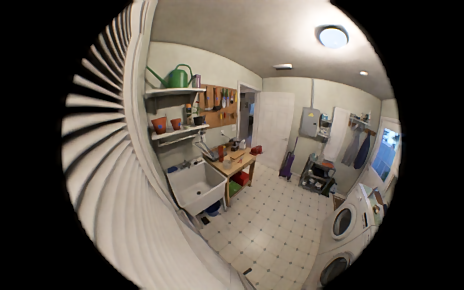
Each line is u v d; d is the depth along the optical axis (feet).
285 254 1.552
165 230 0.504
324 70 2.162
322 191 4.043
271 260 1.477
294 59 2.503
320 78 3.124
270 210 4.012
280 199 4.609
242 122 13.385
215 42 2.119
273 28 1.146
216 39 1.941
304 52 1.734
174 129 2.378
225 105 4.189
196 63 2.641
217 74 3.514
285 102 5.400
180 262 0.253
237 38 1.907
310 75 3.378
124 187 0.287
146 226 0.287
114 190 0.176
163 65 1.843
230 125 5.176
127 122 0.558
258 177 6.771
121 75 0.319
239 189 4.856
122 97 0.428
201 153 4.251
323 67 1.992
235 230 3.104
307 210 3.337
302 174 5.896
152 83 1.858
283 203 4.286
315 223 2.380
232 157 4.174
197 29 1.289
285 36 1.329
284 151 6.476
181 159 3.530
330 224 1.542
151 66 1.566
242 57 3.348
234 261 1.656
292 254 1.429
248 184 5.912
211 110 3.902
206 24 1.145
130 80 0.545
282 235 2.491
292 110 5.208
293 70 3.622
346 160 2.855
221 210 4.205
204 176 4.140
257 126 7.864
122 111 0.475
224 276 0.440
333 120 3.220
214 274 0.354
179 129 2.476
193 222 3.254
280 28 1.059
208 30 1.422
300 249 1.493
